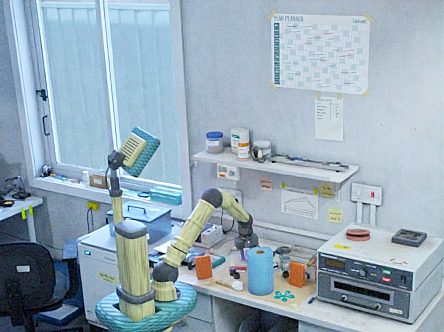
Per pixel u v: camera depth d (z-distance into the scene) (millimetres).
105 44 4179
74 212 4618
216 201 3130
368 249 3013
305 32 3316
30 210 4626
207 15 3592
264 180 3698
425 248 3000
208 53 3657
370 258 2928
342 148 3389
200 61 3700
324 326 2962
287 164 3432
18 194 4711
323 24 3254
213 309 3348
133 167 2912
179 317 3024
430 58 3028
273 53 3444
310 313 3018
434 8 2958
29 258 3725
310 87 3387
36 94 4601
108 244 3805
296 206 3633
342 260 2974
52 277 3818
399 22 3057
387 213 3359
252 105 3602
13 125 4698
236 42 3543
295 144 3528
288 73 3431
